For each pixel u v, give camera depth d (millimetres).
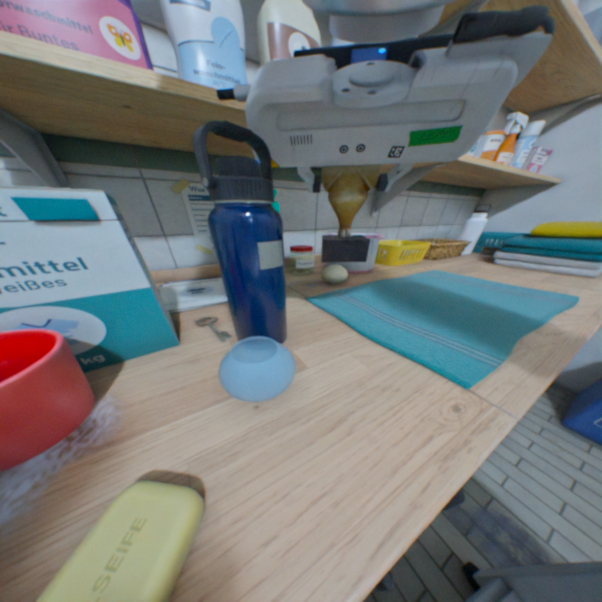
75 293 189
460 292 454
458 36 120
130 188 431
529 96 754
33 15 211
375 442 156
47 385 136
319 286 508
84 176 392
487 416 175
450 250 810
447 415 176
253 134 165
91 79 211
